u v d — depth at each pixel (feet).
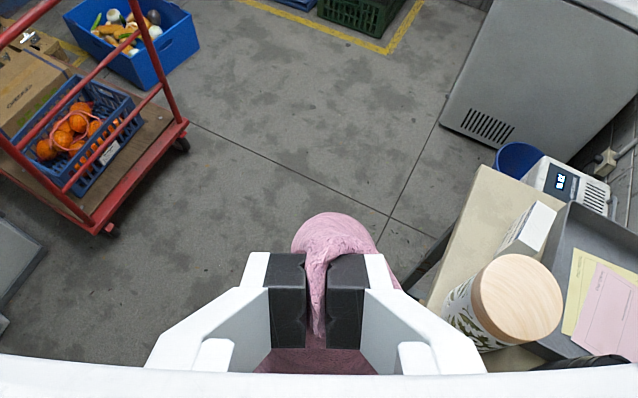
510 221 2.023
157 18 6.484
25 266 4.626
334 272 0.286
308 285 0.293
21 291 4.638
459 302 1.579
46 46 6.025
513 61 4.462
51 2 2.512
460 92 5.247
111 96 4.809
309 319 0.304
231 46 6.717
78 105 4.812
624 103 4.105
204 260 4.927
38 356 4.292
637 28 3.385
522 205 2.069
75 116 4.646
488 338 1.448
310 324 0.303
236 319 0.241
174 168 5.539
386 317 0.248
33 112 4.708
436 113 6.158
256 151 5.716
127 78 6.255
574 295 1.823
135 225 5.116
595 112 4.403
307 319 0.311
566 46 3.965
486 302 1.361
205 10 7.167
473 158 5.781
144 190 5.361
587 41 3.792
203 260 4.927
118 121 4.617
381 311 0.252
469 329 1.524
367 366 0.447
